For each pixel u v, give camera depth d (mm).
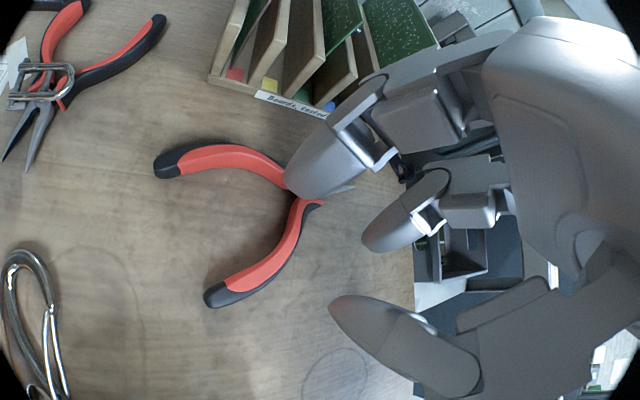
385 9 170
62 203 76
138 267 96
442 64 53
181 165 106
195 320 106
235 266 127
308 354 138
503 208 93
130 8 107
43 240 66
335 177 89
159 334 93
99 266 84
